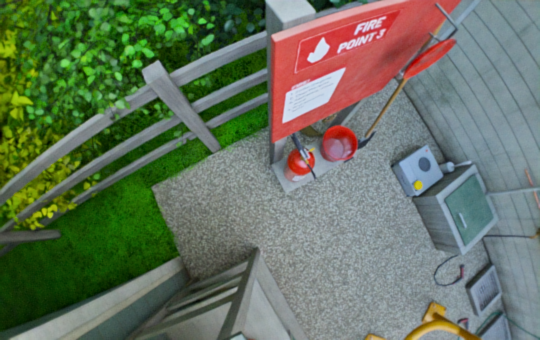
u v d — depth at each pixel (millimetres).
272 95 563
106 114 927
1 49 644
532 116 963
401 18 452
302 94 634
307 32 369
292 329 1578
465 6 1055
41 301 1618
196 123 1335
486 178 1533
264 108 2013
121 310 868
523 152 1115
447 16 428
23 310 1567
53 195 1226
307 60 464
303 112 795
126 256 1731
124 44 886
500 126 1238
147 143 1922
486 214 1481
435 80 1650
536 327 1155
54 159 947
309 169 1175
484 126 1378
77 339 562
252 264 1238
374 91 1012
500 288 1599
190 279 1747
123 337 775
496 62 1063
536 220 1126
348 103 989
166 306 1137
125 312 883
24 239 1329
